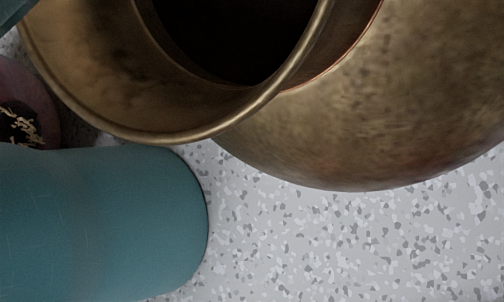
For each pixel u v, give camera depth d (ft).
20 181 1.264
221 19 1.267
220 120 0.814
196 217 1.495
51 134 1.582
